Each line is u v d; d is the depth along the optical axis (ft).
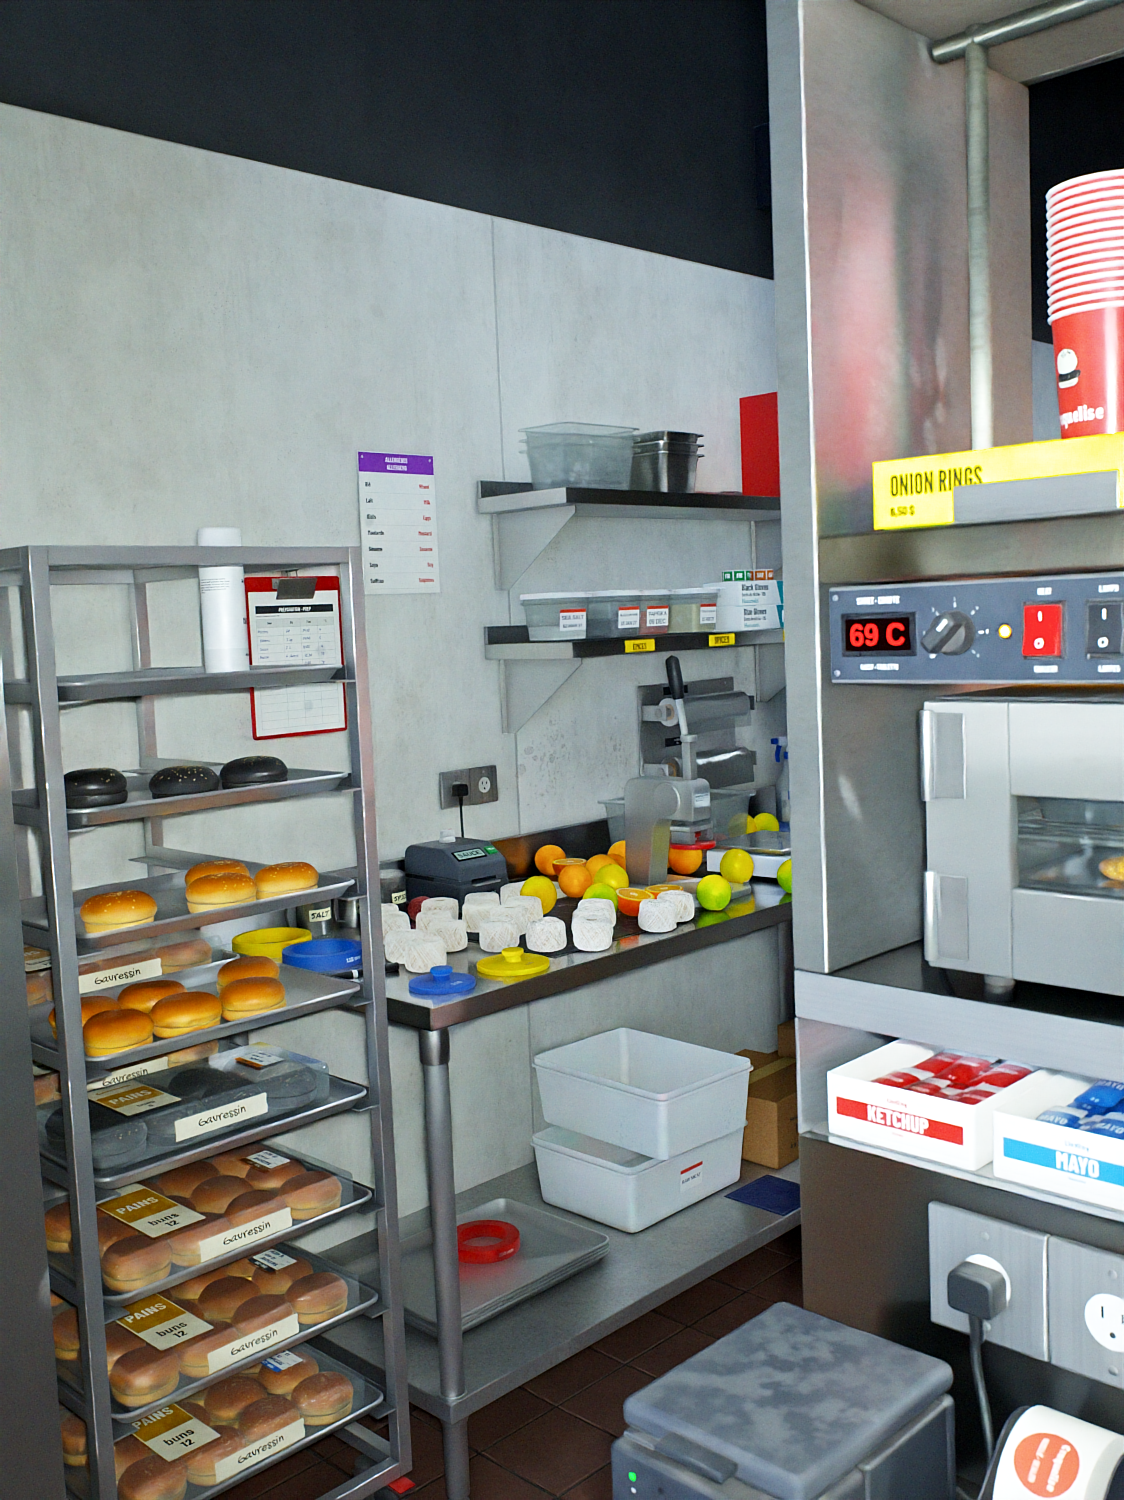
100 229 8.350
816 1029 3.434
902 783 3.511
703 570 12.448
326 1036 9.702
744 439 12.615
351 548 6.971
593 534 11.435
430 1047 7.519
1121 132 18.218
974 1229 3.058
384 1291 7.331
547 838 11.055
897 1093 3.256
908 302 3.462
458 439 10.380
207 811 8.985
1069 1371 2.964
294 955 8.267
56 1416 5.927
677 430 12.138
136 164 8.500
